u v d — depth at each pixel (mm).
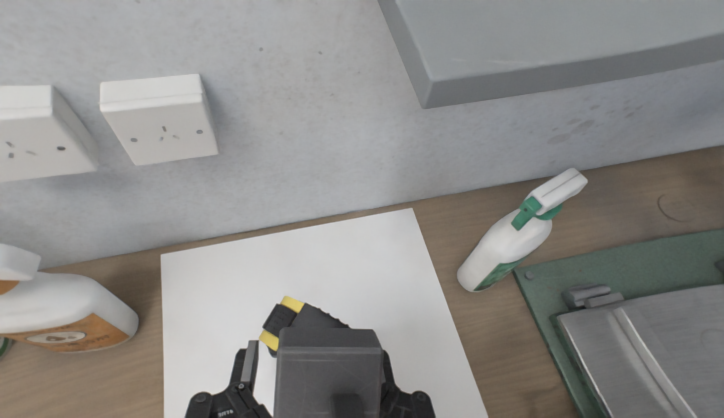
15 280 444
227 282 674
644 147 827
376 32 437
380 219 751
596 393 606
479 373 640
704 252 759
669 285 723
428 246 734
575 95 621
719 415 608
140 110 402
